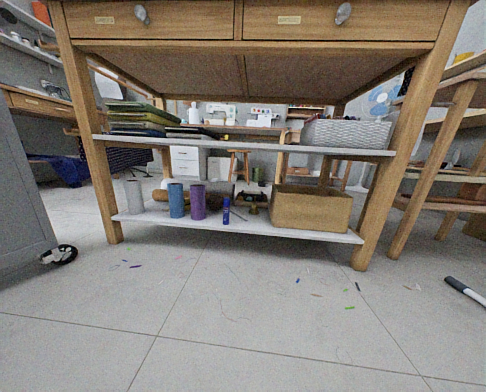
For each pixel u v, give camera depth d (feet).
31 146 5.273
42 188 4.825
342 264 2.177
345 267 2.121
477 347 1.275
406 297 1.707
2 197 1.395
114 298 1.501
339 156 2.695
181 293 1.595
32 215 1.578
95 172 1.973
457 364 1.158
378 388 1.012
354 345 1.238
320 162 7.959
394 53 1.415
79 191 4.747
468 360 1.186
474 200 2.317
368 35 1.337
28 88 4.609
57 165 4.684
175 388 0.960
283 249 2.442
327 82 2.161
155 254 2.153
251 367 1.075
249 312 1.445
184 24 1.431
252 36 1.412
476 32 4.314
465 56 4.227
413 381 1.054
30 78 5.122
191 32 1.444
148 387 0.958
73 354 1.087
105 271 1.814
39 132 5.439
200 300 1.532
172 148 6.542
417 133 1.520
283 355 1.151
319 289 1.743
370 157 1.969
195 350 1.148
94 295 1.519
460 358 1.195
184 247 2.344
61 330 1.221
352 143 1.657
